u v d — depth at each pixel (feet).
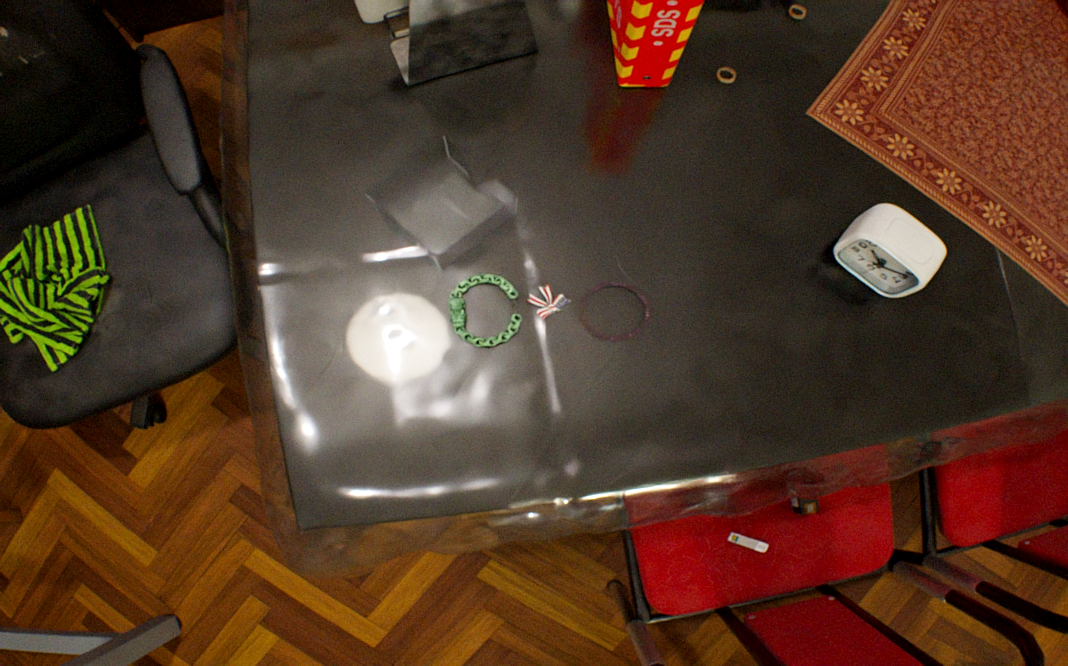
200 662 4.577
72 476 4.763
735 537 3.204
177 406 4.854
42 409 3.301
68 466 4.773
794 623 2.866
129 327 3.338
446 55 2.396
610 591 4.446
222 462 4.804
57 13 2.283
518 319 2.435
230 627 4.628
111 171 3.447
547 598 4.700
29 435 4.799
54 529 4.698
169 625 4.423
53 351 3.285
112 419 4.832
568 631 4.666
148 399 4.511
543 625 4.671
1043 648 4.608
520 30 2.368
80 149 3.271
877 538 3.224
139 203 3.425
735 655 4.641
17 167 3.168
